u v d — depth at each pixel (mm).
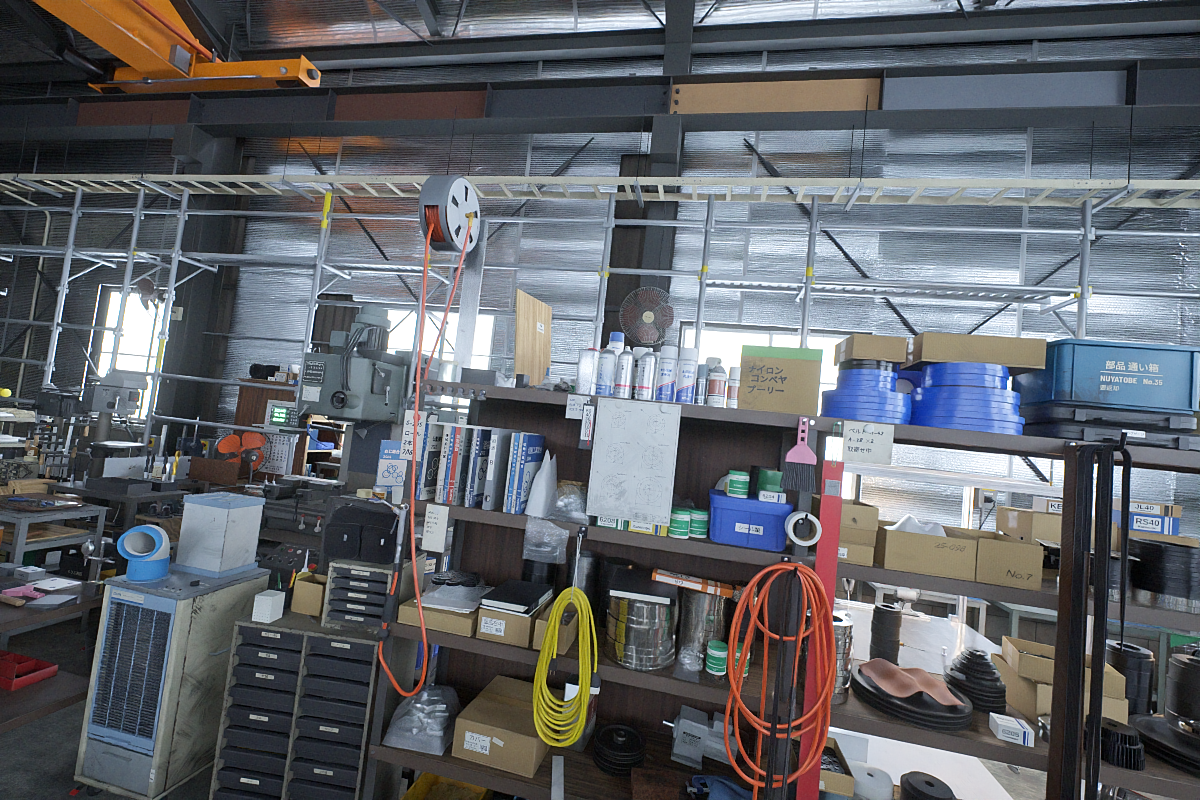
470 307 2283
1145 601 1577
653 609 1818
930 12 4880
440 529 1975
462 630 1941
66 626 3715
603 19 5499
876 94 4582
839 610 3156
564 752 2042
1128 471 1400
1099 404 1648
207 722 2328
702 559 2283
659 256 5003
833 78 4653
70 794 2155
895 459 4789
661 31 5439
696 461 2322
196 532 2449
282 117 5840
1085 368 1657
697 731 2057
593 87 5122
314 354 4116
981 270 4776
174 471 4242
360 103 5648
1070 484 1542
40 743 2518
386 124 5486
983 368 1713
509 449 2114
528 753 1881
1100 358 1652
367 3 5870
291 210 6344
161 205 6754
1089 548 1433
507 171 5811
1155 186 3848
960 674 1894
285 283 6274
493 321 5761
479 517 1949
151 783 2117
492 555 2475
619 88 5067
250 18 6101
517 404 2508
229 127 5902
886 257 4948
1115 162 4633
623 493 1849
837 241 5049
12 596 2297
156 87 6210
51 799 2195
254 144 6537
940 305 4820
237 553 2493
